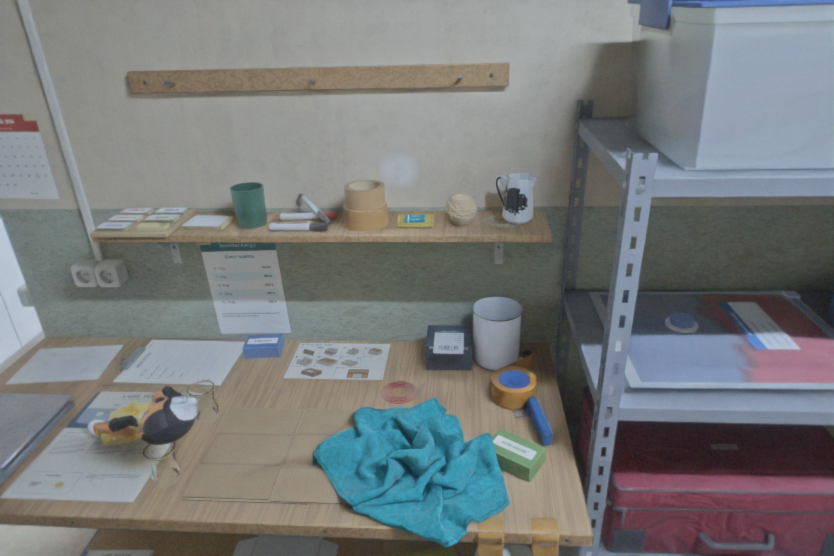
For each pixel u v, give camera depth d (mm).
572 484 1162
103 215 1559
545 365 1533
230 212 1523
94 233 1386
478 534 1067
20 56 1389
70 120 1450
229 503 1143
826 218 1429
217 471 1212
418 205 1486
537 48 1303
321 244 1553
